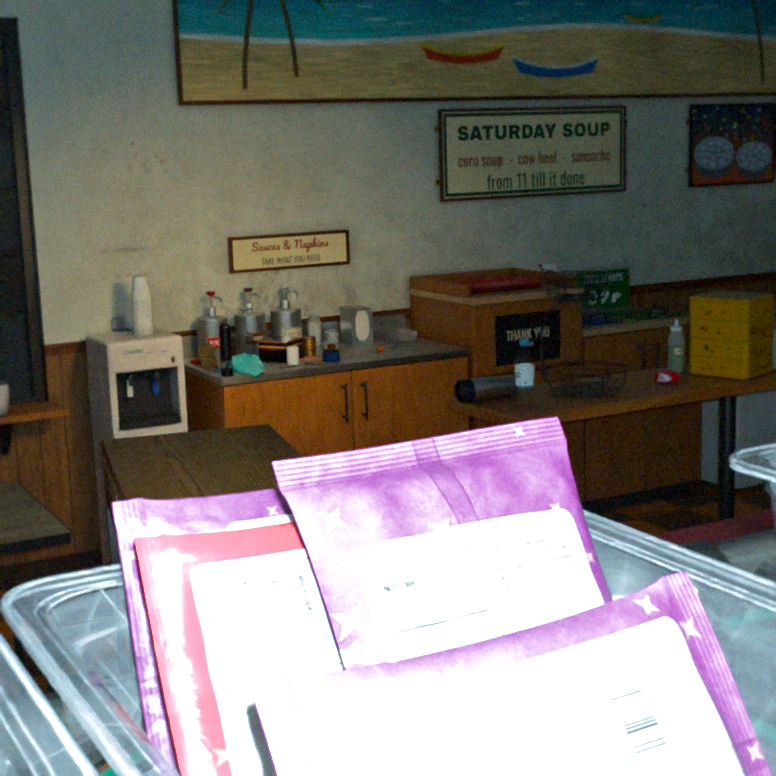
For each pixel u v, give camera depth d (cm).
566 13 640.0
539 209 651.2
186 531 52.5
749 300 455.7
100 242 547.3
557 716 40.6
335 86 586.7
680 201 693.8
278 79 573.1
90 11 531.1
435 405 570.3
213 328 556.3
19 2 517.3
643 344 615.7
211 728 48.0
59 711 57.4
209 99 559.4
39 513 389.1
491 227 639.2
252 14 562.9
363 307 594.8
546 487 53.6
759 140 712.2
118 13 536.6
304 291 595.9
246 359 537.3
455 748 39.1
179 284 566.7
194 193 563.8
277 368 540.0
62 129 532.8
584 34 646.9
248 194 575.8
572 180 656.5
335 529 49.3
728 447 481.6
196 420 553.8
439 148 617.6
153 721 51.5
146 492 318.0
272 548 50.2
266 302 587.7
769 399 653.2
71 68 530.8
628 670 42.8
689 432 643.7
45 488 551.8
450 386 572.5
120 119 543.6
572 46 644.6
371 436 557.1
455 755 38.9
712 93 690.6
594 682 41.8
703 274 709.1
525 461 54.2
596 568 52.9
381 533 49.3
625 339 615.6
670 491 654.1
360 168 600.2
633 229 681.5
